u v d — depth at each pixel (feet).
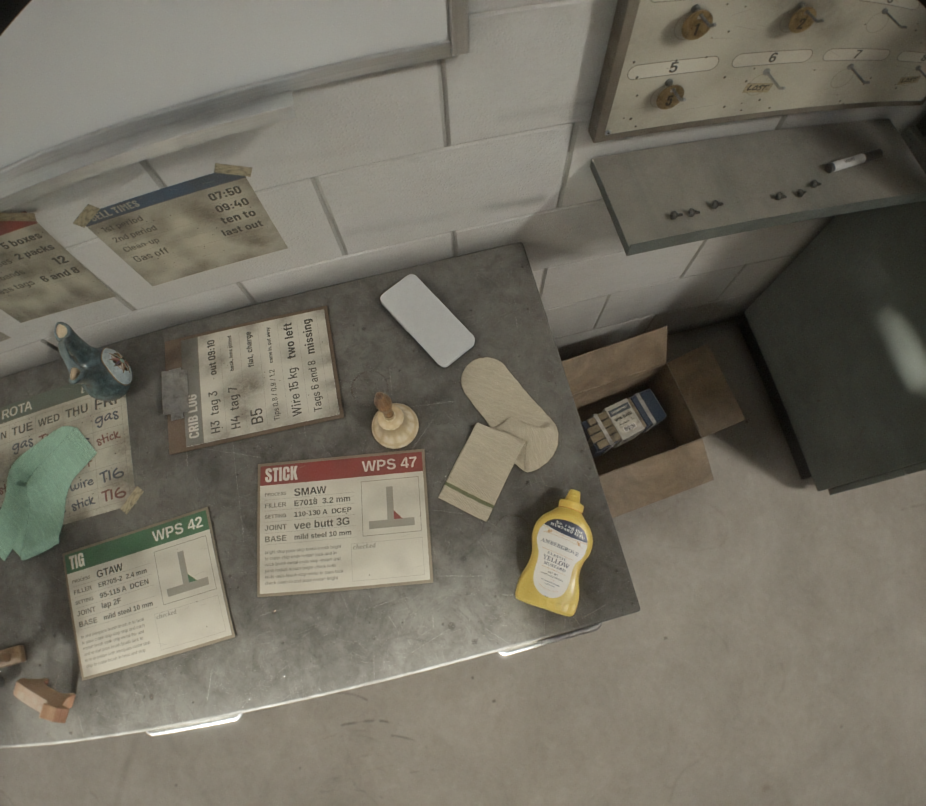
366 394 3.048
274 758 4.695
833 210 2.723
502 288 3.231
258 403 3.023
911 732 4.631
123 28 1.500
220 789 4.607
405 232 3.039
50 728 2.530
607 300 4.620
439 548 2.803
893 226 3.434
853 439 4.395
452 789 4.620
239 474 2.924
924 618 4.948
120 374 2.921
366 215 2.818
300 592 2.738
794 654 4.899
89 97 1.687
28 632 2.675
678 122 2.545
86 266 2.546
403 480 2.898
